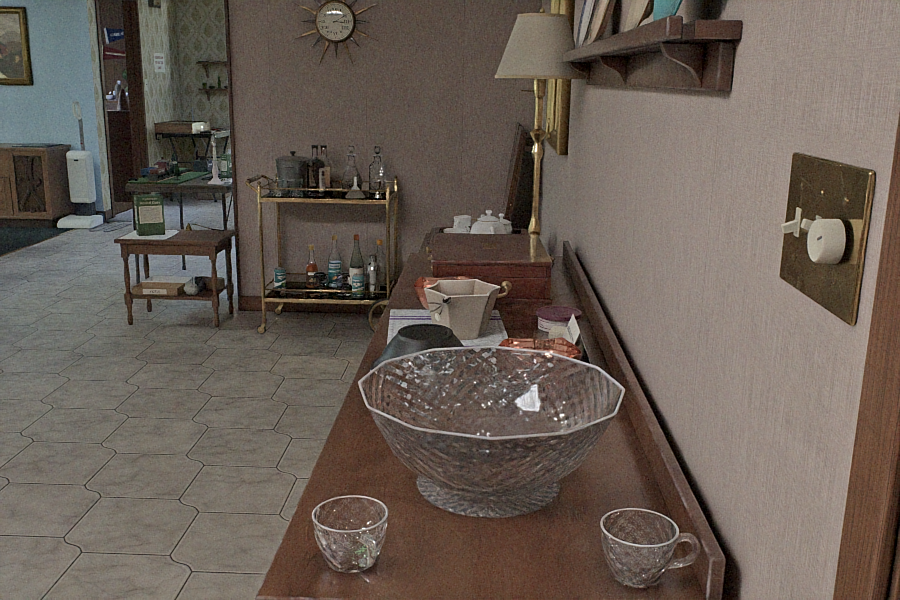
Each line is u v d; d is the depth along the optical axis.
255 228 4.988
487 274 2.054
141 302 5.248
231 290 4.985
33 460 3.090
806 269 0.724
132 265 6.255
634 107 1.625
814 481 0.710
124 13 8.712
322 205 4.942
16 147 7.506
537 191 2.489
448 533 1.018
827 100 0.702
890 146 0.590
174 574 2.401
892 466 0.551
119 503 2.792
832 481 0.673
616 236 1.808
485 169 4.861
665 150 1.334
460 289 1.845
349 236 4.980
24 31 7.697
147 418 3.484
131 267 6.190
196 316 4.965
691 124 1.168
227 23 4.705
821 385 0.700
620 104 1.798
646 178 1.486
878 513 0.564
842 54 0.674
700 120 1.119
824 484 0.689
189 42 9.904
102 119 8.029
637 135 1.585
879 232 0.604
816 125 0.724
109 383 3.870
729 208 0.976
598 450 1.254
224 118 10.098
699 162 1.119
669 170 1.301
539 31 2.312
